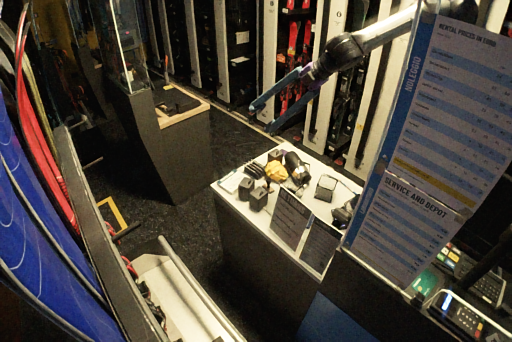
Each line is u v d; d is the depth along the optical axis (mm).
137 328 342
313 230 831
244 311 1528
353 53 647
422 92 371
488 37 258
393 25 628
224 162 2643
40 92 3771
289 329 1387
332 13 1773
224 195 1168
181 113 1816
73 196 549
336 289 810
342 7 1689
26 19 2975
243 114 3381
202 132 2025
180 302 1423
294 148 1432
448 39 302
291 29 2424
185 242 1923
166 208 2177
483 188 348
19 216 170
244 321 1477
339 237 763
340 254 706
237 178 1224
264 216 1078
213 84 4158
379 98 1830
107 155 2695
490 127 307
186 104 1805
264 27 2346
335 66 708
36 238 192
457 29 286
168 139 1833
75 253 337
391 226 540
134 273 675
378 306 677
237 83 3532
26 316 1347
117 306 366
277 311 1381
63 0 3236
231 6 2708
